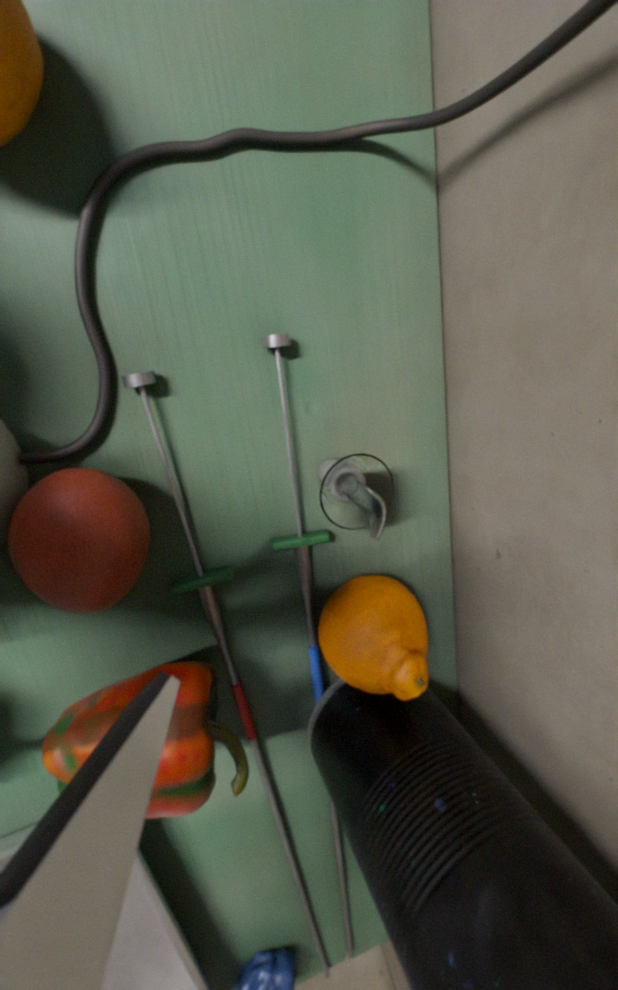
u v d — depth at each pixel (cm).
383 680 23.0
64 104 18.2
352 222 23.0
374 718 26.1
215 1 18.9
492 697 30.1
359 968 107.7
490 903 17.2
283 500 25.9
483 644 29.8
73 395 21.1
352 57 21.0
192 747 20.1
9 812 25.8
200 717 21.2
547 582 22.2
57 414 21.1
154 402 22.3
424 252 24.6
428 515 29.4
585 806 23.0
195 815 30.0
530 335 19.8
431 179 23.6
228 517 25.1
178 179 20.1
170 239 20.7
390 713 26.1
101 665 25.1
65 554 17.3
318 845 34.5
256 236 21.8
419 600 31.1
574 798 23.7
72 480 18.1
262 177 21.2
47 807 26.4
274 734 30.3
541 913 16.5
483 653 30.0
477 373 24.2
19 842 25.0
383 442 26.9
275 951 36.0
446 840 19.5
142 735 6.6
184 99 19.4
